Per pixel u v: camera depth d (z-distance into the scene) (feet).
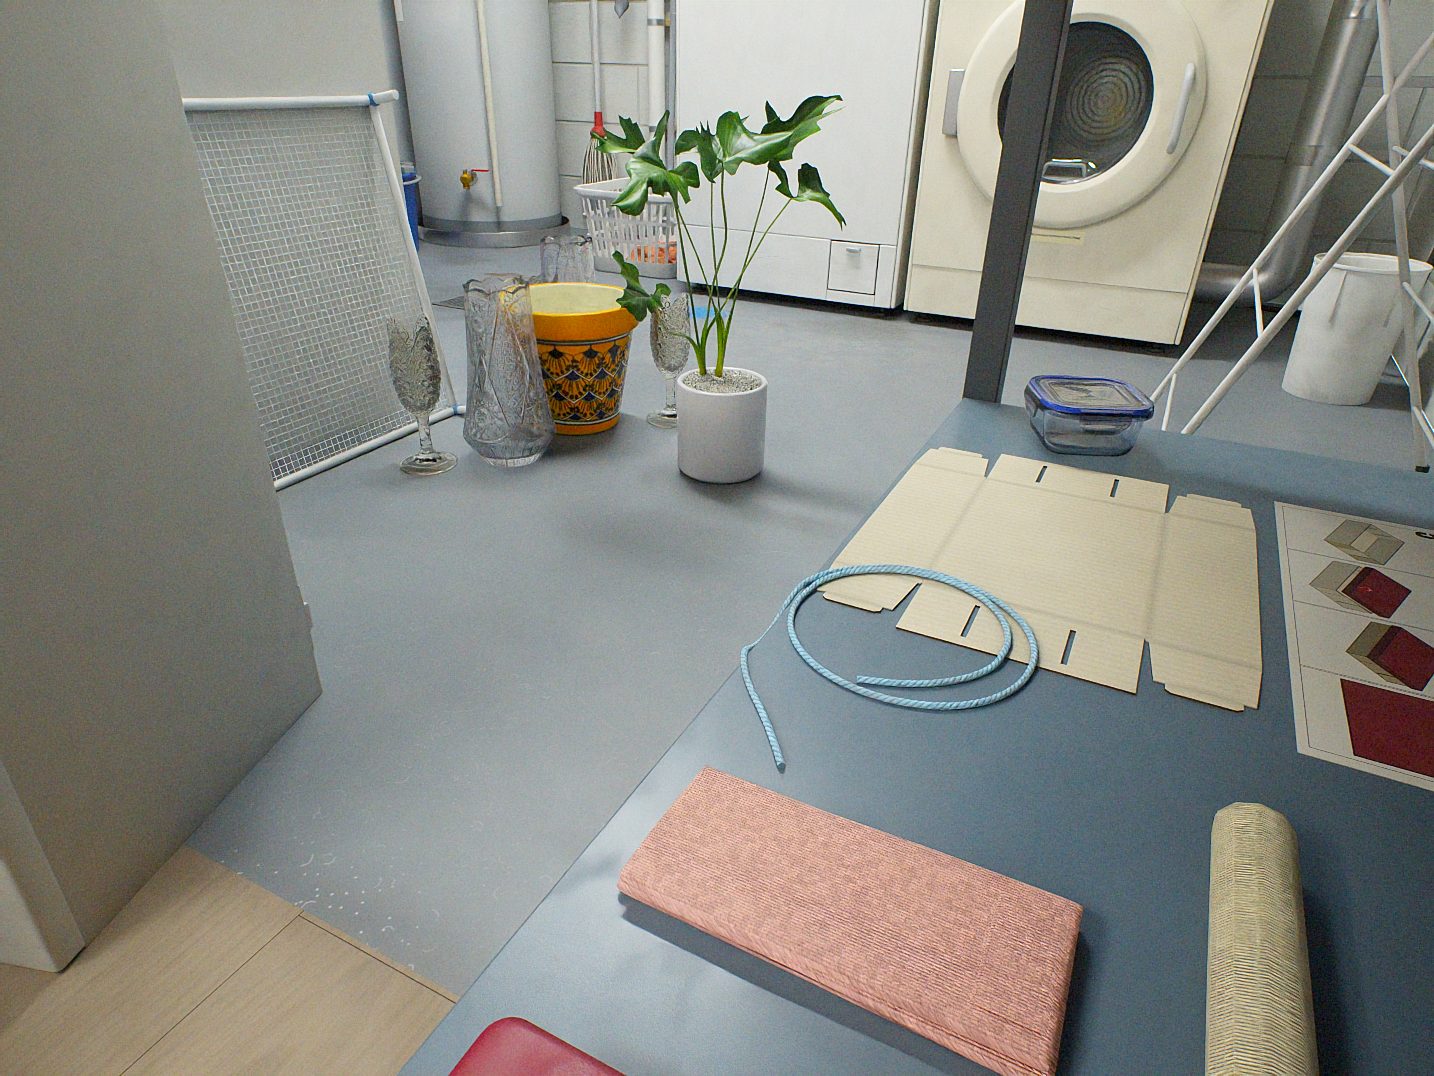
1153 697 2.012
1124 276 7.072
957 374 6.722
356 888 2.467
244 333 4.727
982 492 2.954
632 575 3.994
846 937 1.375
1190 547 2.637
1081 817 1.684
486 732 3.044
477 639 3.531
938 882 1.470
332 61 4.826
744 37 7.657
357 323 5.363
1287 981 1.258
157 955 2.278
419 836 2.634
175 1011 2.147
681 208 8.568
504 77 10.184
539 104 10.614
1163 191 6.723
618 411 5.597
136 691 2.367
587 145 11.446
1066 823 1.670
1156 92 6.401
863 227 7.848
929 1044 1.288
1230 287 7.366
